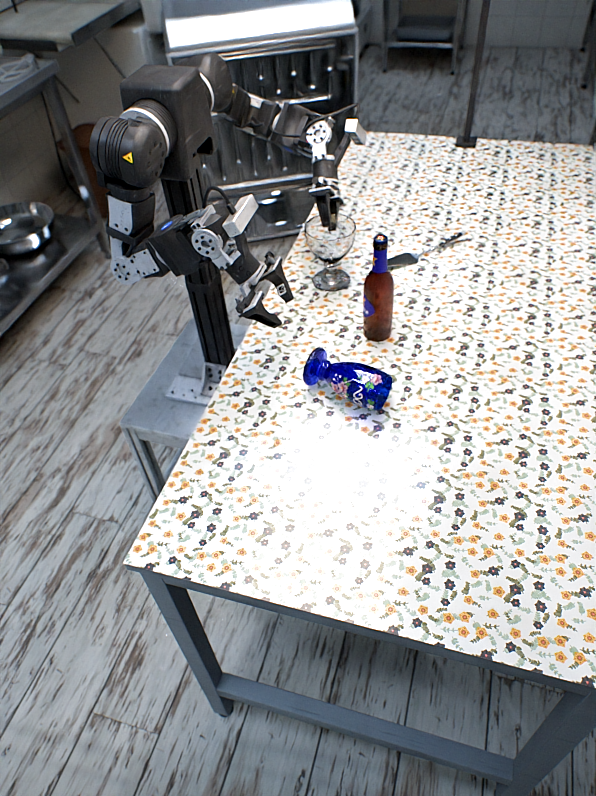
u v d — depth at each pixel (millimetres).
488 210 1557
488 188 1633
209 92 1173
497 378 1144
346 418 1097
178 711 1511
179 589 1027
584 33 4382
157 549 935
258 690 1325
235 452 1057
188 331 1787
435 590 864
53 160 3415
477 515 944
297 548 922
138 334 2530
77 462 2076
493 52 4568
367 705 1495
